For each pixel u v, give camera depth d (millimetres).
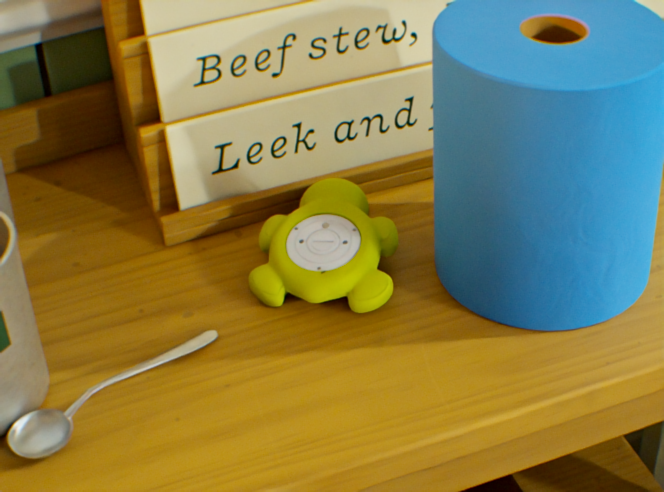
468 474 850
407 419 775
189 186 927
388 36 958
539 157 740
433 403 786
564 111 714
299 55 937
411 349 827
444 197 821
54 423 774
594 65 725
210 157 921
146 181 941
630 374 802
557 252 788
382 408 784
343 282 848
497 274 815
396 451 755
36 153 1026
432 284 882
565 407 794
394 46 965
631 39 754
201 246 928
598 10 789
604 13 785
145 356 830
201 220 926
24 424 770
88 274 906
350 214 883
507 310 832
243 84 931
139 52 895
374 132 966
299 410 784
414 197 970
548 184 752
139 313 867
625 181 764
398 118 968
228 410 786
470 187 784
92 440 768
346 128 955
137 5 909
